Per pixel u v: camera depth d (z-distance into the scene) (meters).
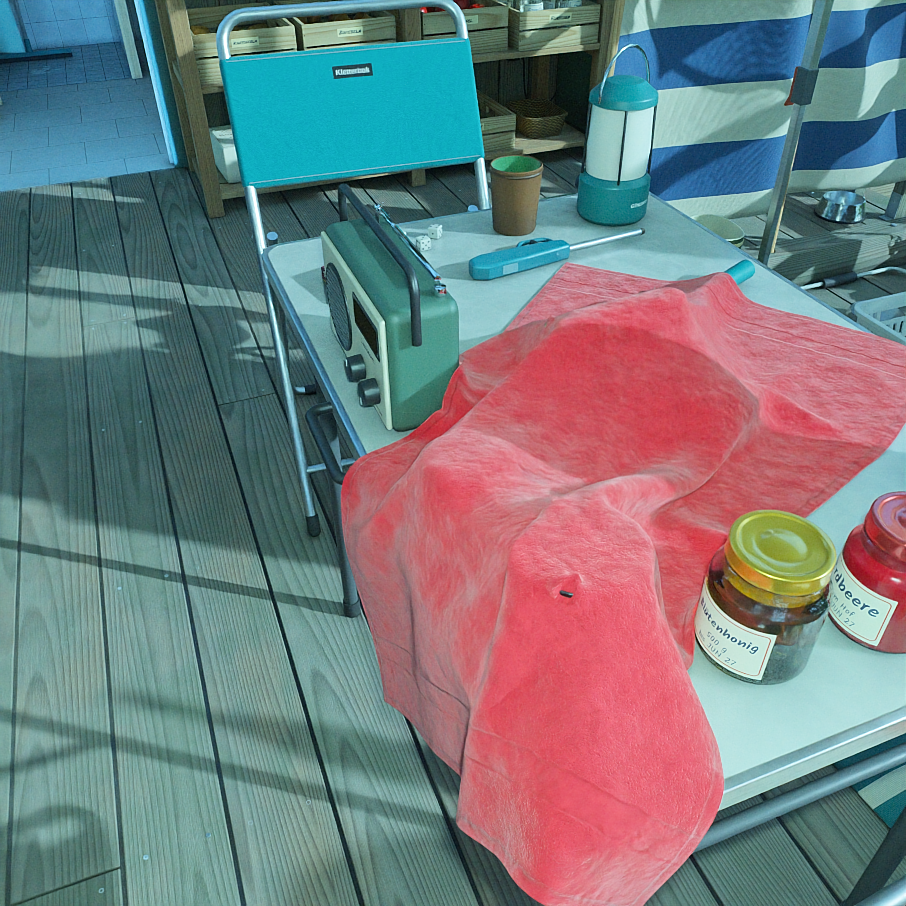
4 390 2.133
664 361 0.743
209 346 2.290
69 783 1.273
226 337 2.327
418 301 0.695
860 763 0.776
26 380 2.168
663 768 0.501
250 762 1.296
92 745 1.323
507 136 3.260
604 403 0.724
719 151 2.202
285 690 1.400
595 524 0.568
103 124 3.894
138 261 2.722
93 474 1.865
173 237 2.869
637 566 0.540
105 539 1.695
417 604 0.652
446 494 0.624
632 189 1.136
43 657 1.462
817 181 2.413
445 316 0.724
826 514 0.699
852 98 2.249
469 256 1.102
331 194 3.158
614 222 1.162
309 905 1.127
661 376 0.736
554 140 3.368
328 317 0.978
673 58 2.084
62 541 1.691
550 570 0.538
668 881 1.144
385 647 0.796
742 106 2.148
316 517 1.672
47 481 1.842
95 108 4.102
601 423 0.714
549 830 0.487
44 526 1.728
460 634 0.583
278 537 1.691
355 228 0.848
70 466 1.883
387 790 1.256
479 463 0.639
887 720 0.543
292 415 1.623
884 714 0.546
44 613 1.541
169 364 2.219
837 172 2.400
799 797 0.751
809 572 0.514
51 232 2.918
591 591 0.524
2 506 1.779
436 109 1.590
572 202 1.243
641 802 0.491
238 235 2.873
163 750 1.315
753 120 2.160
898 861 0.971
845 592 0.580
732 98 2.143
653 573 0.543
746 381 0.786
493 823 0.528
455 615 0.593
